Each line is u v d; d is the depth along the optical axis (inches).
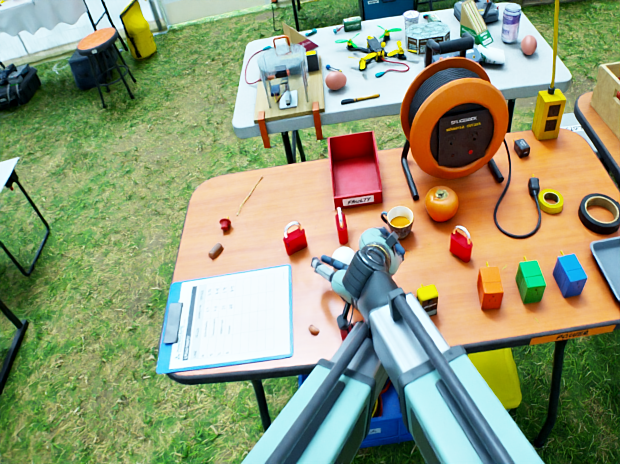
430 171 43.99
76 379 72.62
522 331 34.83
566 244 39.31
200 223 48.93
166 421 66.21
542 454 54.56
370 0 131.59
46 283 88.96
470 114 39.65
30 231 100.94
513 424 16.67
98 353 76.03
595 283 36.26
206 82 131.16
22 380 74.67
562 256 36.11
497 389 55.13
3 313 77.51
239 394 67.39
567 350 62.72
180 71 139.10
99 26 161.32
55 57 167.97
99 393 70.91
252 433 63.18
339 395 21.90
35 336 80.62
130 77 142.59
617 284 35.70
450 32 67.41
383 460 57.94
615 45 111.82
